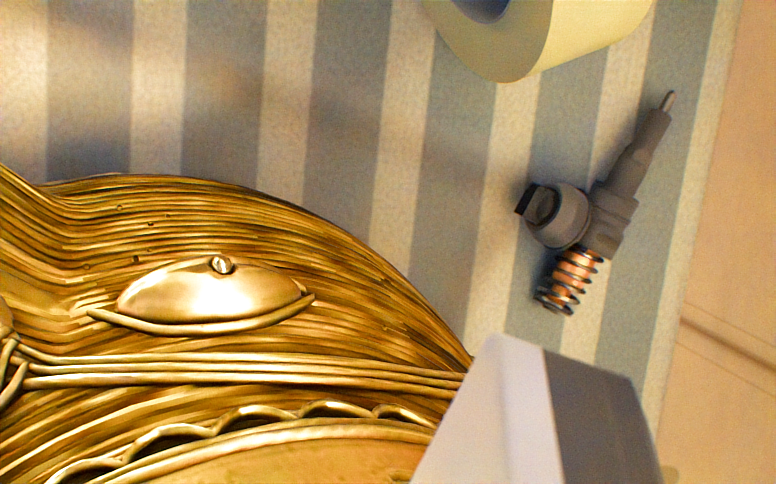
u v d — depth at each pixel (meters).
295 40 0.214
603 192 0.240
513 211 0.243
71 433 0.124
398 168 0.230
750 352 0.366
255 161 0.220
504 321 0.252
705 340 0.386
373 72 0.222
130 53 0.205
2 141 0.203
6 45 0.198
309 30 0.215
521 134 0.237
